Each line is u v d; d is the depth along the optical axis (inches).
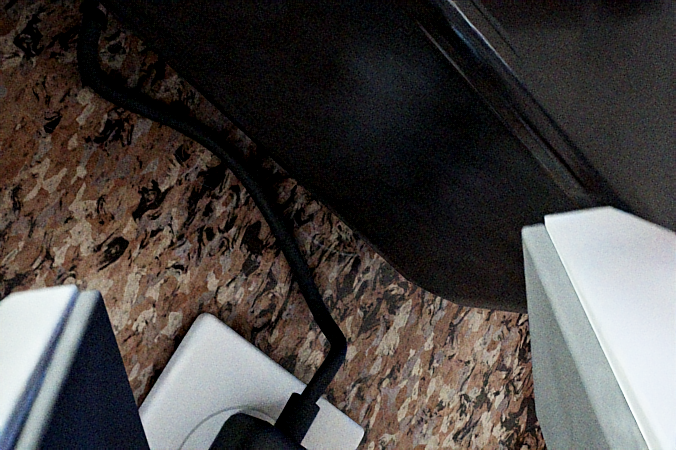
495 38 6.15
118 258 12.29
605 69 6.75
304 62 9.36
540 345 2.98
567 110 6.54
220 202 13.15
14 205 11.50
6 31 11.42
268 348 13.64
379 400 14.84
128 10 10.39
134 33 11.21
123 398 3.17
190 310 12.90
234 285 13.30
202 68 10.70
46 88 11.71
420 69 8.38
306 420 12.65
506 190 9.50
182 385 12.44
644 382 2.16
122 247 12.32
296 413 12.63
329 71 9.26
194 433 12.53
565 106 6.52
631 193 6.97
